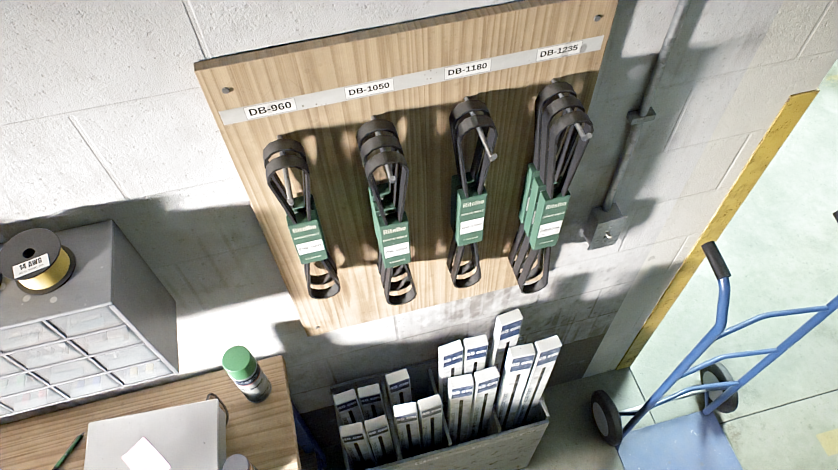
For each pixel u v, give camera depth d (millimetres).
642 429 2374
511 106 1039
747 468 2299
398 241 1096
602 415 2272
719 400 2262
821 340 2563
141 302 1086
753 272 2740
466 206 1122
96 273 984
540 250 1352
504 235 1378
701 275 2737
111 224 1034
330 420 2137
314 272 1301
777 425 2381
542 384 1723
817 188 2979
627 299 1935
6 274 928
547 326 1946
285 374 1594
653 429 2373
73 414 1542
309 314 1443
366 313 1512
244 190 1072
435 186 1166
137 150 938
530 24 906
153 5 758
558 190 1126
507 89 1004
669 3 973
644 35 1016
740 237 2839
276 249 1199
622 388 2470
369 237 1248
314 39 858
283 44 852
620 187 1383
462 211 1132
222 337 1471
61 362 1062
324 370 1780
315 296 1253
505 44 925
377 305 1493
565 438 2369
